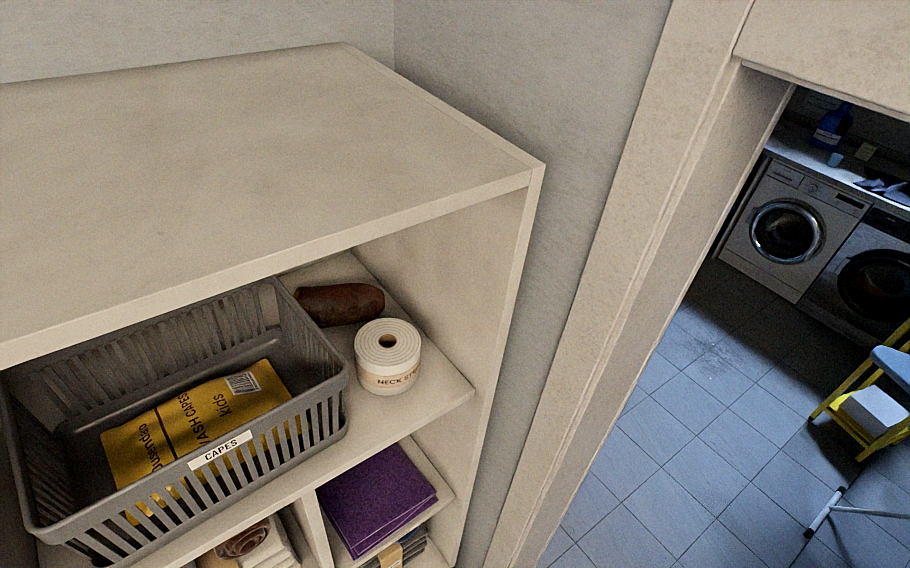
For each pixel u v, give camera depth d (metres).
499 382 0.853
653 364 2.872
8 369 0.518
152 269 0.317
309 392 0.520
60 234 0.335
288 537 0.861
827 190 2.951
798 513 2.267
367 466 0.950
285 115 0.497
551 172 0.575
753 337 3.105
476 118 0.647
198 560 0.683
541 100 0.546
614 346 0.597
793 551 2.137
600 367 0.628
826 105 3.269
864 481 2.417
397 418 0.664
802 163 2.955
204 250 0.334
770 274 3.418
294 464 0.592
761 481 2.372
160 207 0.366
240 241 0.345
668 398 2.698
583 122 0.512
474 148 0.476
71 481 0.548
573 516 2.176
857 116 3.164
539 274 0.660
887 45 0.297
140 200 0.371
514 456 0.908
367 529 0.861
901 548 2.187
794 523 2.230
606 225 0.523
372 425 0.653
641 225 0.487
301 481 0.589
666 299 0.613
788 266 3.295
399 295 0.810
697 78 0.392
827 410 2.566
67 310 0.285
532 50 0.530
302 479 0.591
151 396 0.649
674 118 0.420
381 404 0.678
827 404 2.558
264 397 0.628
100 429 0.612
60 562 0.505
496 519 1.087
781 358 2.990
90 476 0.568
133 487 0.433
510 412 0.860
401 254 0.747
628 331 0.595
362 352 0.660
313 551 0.799
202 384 0.628
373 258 0.842
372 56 0.727
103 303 0.292
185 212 0.364
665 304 0.623
